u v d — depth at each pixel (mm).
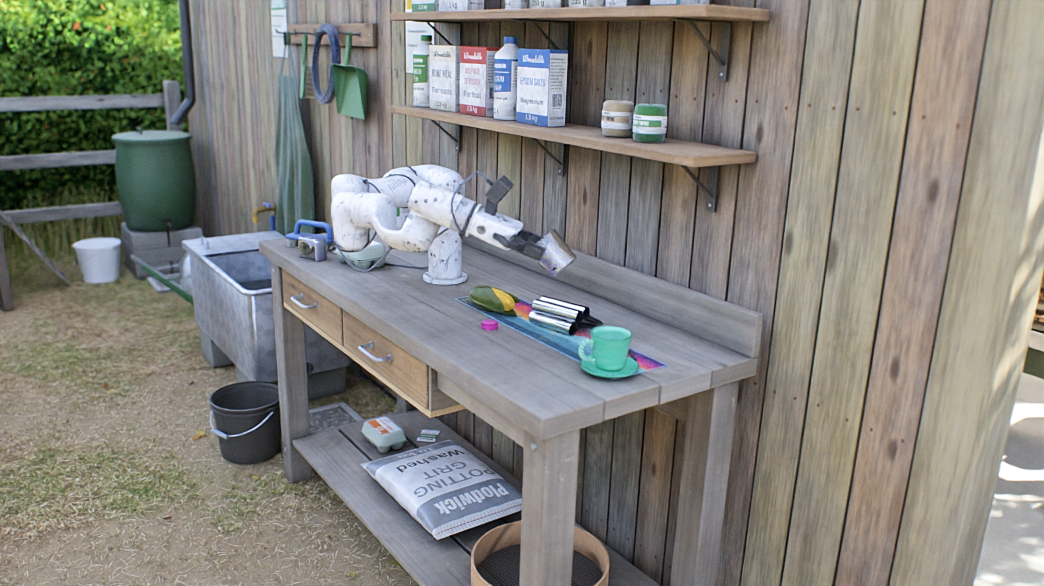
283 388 2861
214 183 5536
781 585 1947
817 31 1658
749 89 1822
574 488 1633
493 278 2392
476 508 2381
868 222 1628
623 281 2148
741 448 1995
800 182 1746
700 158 1722
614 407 1615
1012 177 1388
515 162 2603
